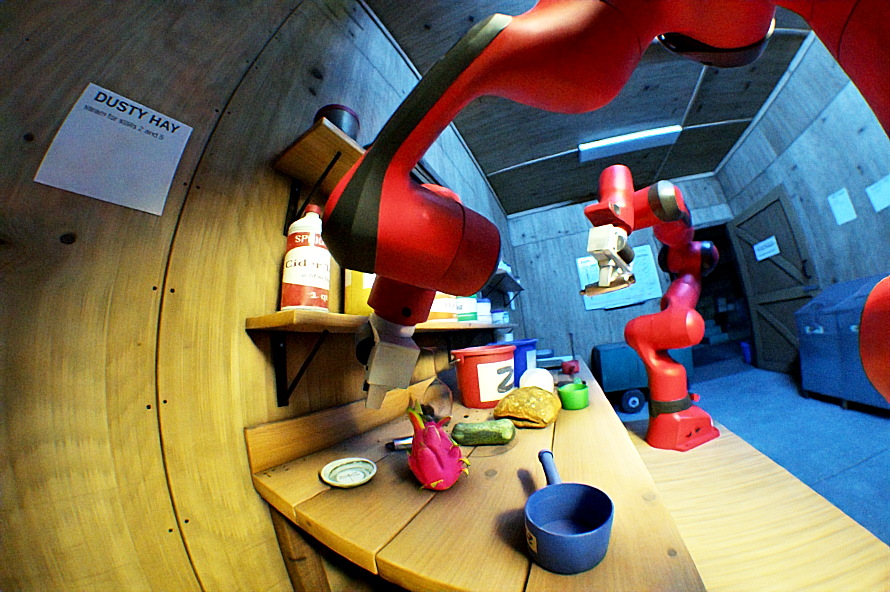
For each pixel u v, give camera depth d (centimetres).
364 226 17.2
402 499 28.2
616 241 43.3
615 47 11.9
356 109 80.6
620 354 226.4
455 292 24.4
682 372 47.2
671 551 10.1
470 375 76.4
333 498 27.2
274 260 46.9
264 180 46.1
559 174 281.0
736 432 98.9
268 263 45.5
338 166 52.5
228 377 33.3
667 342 49.7
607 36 11.4
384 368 27.2
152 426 19.5
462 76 14.0
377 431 57.8
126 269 20.8
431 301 32.1
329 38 68.2
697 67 109.4
